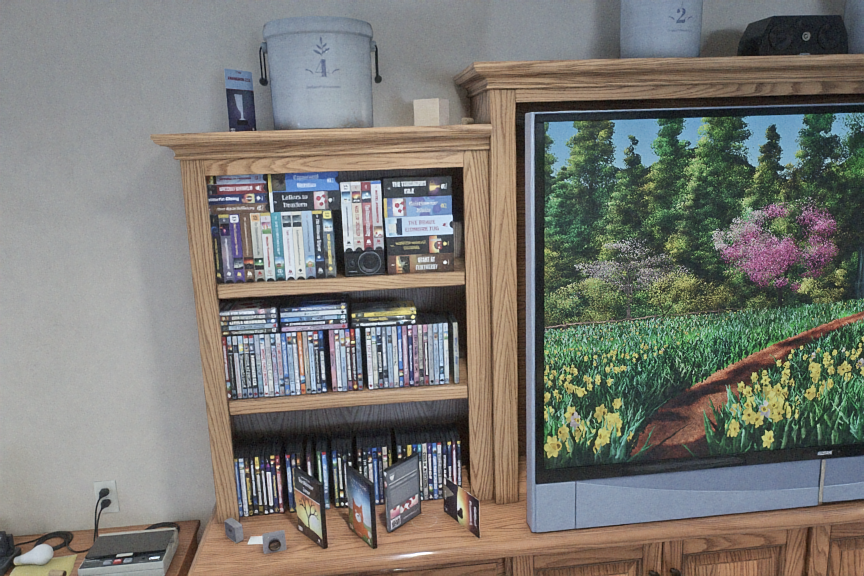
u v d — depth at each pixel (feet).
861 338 6.114
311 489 5.975
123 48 6.395
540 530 6.101
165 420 7.154
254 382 6.301
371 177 6.843
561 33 6.837
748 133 5.610
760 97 7.148
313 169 5.894
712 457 6.153
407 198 6.131
